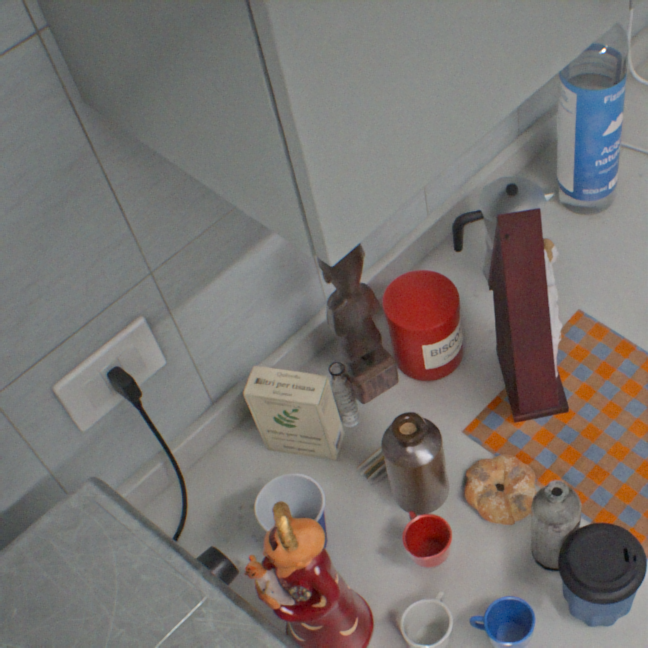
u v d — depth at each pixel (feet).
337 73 2.400
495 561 4.251
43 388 3.599
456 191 5.035
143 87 2.758
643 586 4.207
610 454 4.501
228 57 2.355
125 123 3.006
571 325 4.840
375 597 4.166
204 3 2.259
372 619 4.084
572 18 3.080
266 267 4.206
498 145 5.121
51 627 3.049
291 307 4.488
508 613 4.074
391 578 4.207
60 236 3.305
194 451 4.403
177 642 3.034
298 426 4.274
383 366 4.537
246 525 4.314
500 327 4.382
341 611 3.800
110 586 3.115
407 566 4.234
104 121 3.201
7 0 2.749
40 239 3.250
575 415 4.596
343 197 2.670
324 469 4.451
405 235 4.895
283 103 2.353
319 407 4.123
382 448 4.055
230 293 4.116
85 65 2.903
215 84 2.485
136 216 3.511
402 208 4.753
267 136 2.498
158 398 4.114
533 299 3.975
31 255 3.255
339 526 4.319
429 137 2.829
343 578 4.204
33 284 3.323
